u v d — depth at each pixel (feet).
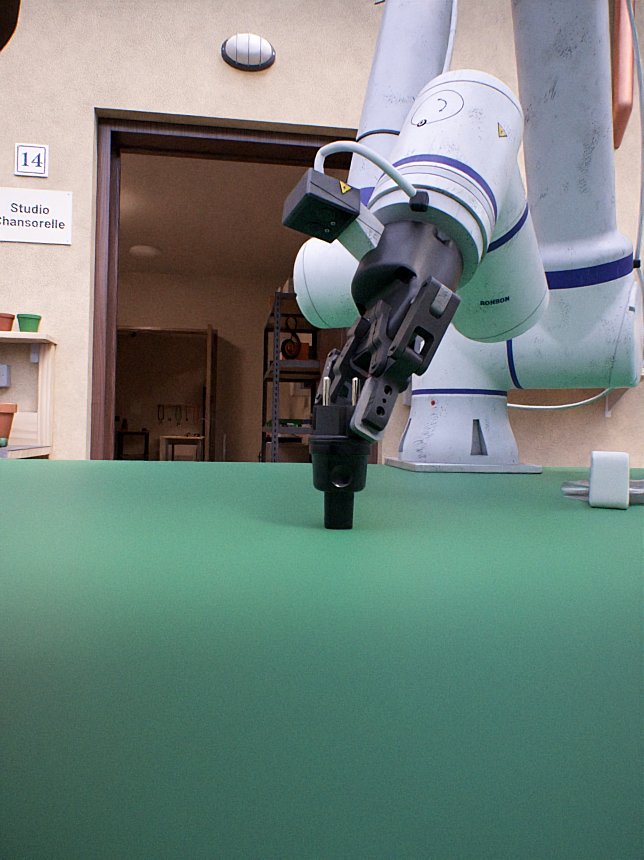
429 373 3.503
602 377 3.167
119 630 0.677
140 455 44.576
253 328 27.152
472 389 3.418
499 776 0.406
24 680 0.541
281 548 1.153
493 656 0.623
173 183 16.698
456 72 1.776
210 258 24.119
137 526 1.365
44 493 1.955
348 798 0.379
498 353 3.325
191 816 0.358
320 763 0.417
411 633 0.688
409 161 1.620
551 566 1.048
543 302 2.114
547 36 2.726
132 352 45.638
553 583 0.930
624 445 9.219
